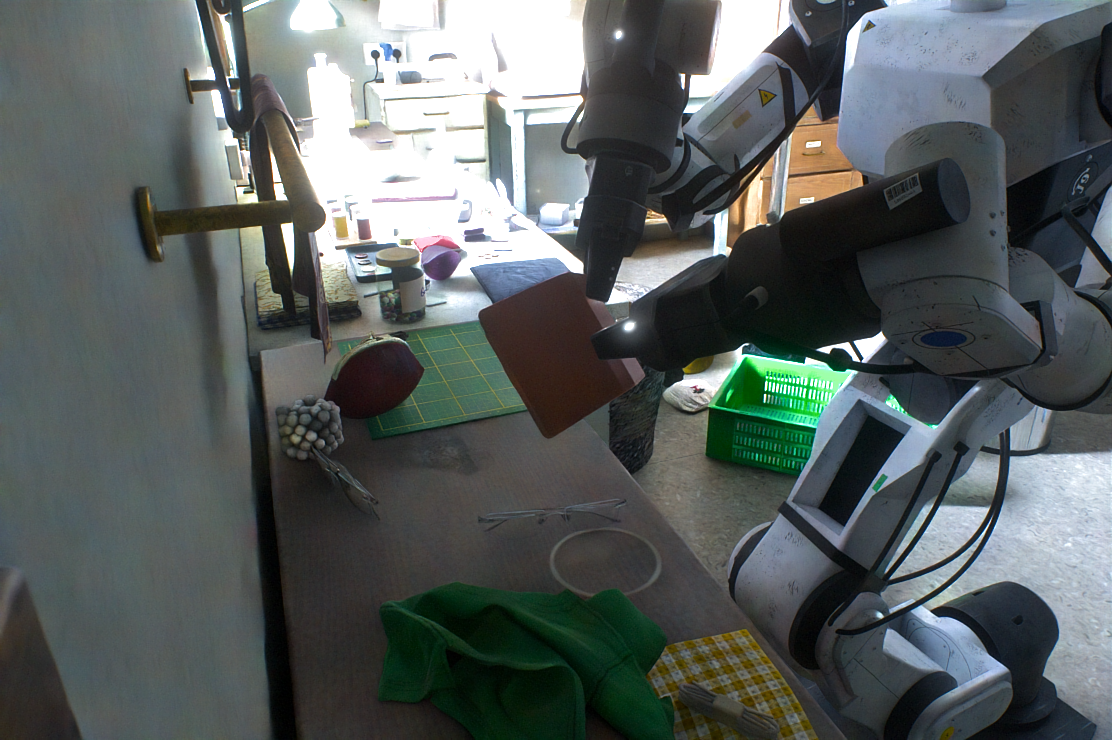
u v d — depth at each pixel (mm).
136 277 355
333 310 1428
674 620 706
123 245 336
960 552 1057
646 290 2397
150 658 258
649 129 732
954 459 979
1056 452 2465
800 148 3910
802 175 4400
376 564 778
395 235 1872
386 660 667
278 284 766
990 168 467
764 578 1068
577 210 3941
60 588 181
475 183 2321
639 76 732
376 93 3348
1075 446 2493
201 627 372
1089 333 550
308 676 656
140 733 230
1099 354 560
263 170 666
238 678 478
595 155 759
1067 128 777
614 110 733
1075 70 760
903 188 434
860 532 1018
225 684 419
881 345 1095
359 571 770
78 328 237
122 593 236
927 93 839
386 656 671
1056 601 1893
